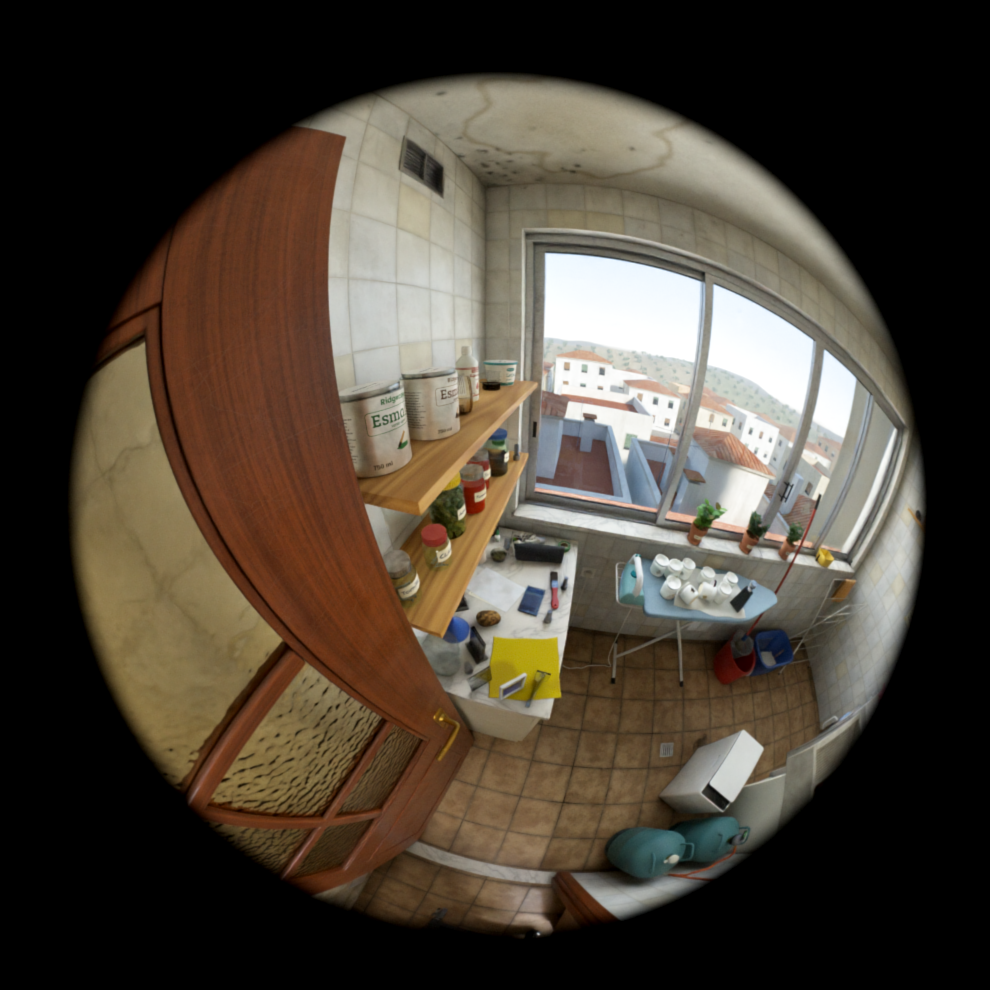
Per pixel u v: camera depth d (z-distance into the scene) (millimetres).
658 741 1031
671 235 489
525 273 825
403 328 505
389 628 309
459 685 765
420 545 692
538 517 1365
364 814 242
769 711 840
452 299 660
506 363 817
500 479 972
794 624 1191
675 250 541
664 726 1107
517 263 763
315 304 125
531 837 630
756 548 1085
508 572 1189
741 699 1051
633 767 926
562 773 981
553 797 852
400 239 367
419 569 624
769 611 1230
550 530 1431
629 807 695
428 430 445
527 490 1473
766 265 342
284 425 140
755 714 890
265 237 58
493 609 1028
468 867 441
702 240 440
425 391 406
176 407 60
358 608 250
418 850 511
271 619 149
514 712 692
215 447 94
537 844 583
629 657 1596
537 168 396
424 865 418
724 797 351
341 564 221
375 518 569
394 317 463
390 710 329
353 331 374
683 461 1071
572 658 1644
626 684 1427
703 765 651
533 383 943
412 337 547
